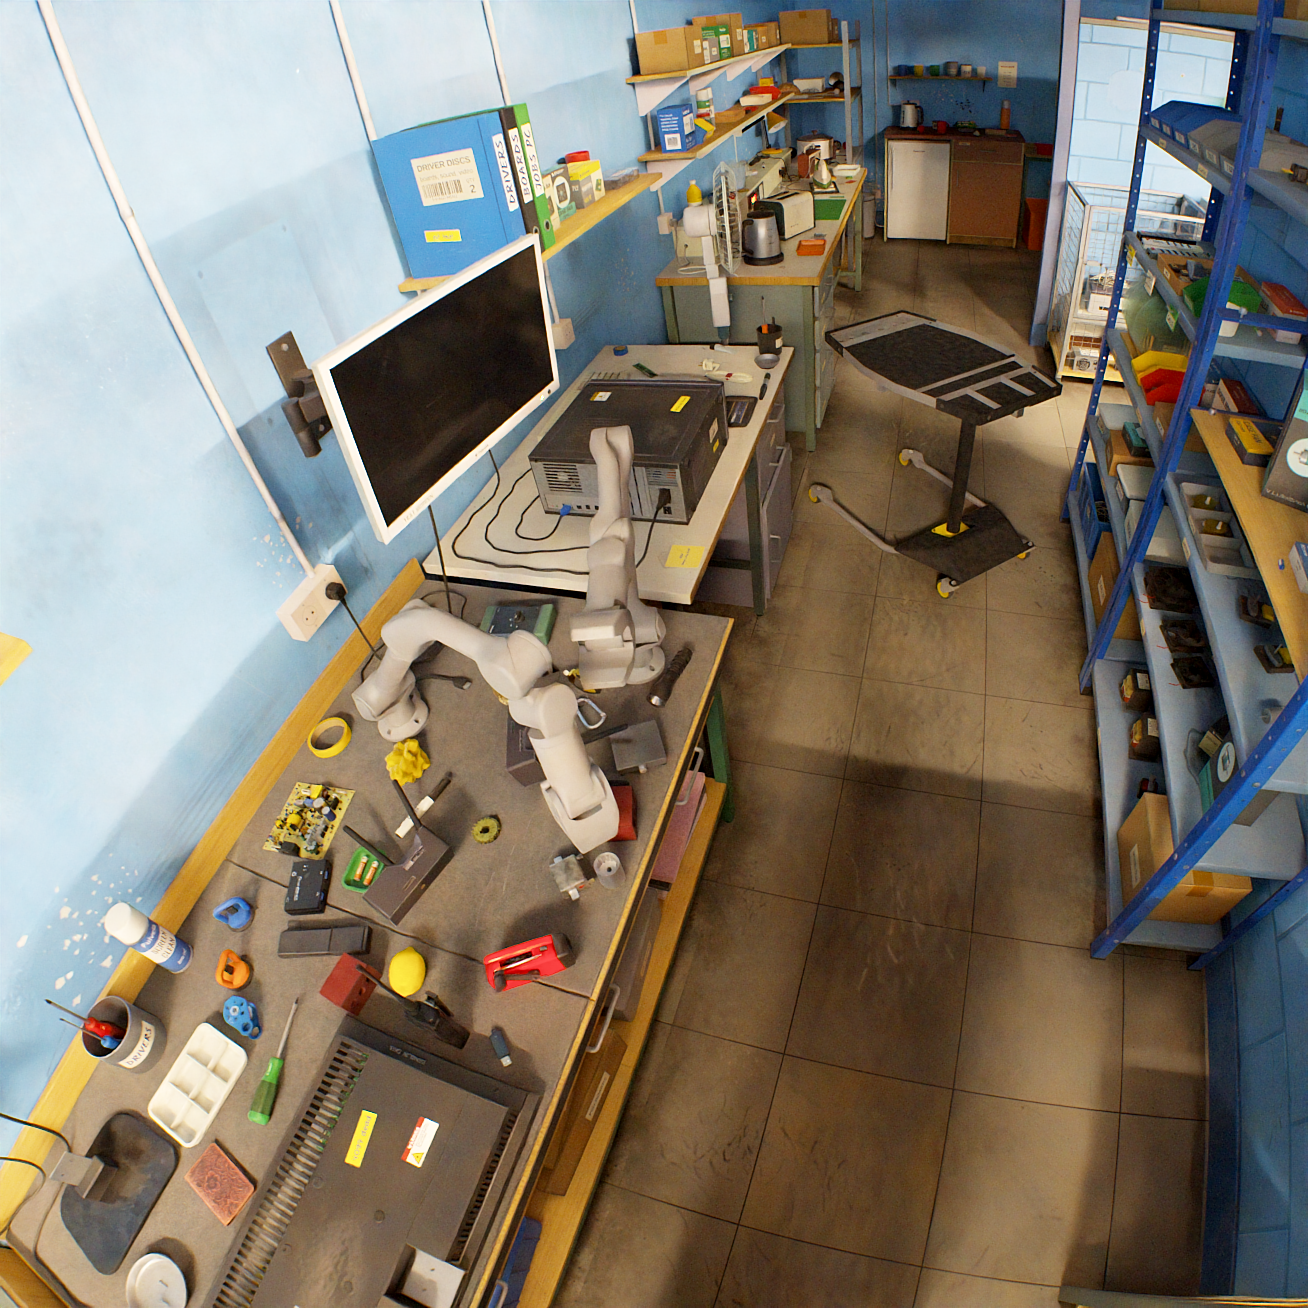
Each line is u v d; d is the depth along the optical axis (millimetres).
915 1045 1514
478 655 891
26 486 810
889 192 5228
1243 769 1013
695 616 1486
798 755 2149
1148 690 1855
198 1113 860
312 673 1425
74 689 921
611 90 2248
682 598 1520
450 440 1114
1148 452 2039
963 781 1999
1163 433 1659
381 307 1450
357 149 1273
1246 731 1047
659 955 1558
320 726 1384
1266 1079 1081
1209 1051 1337
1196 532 1363
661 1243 1278
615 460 1254
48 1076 849
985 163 4814
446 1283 675
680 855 1646
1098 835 1803
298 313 1238
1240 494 1183
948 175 4978
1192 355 1386
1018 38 4408
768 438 2280
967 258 5098
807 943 1737
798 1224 1274
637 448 1623
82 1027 873
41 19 624
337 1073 850
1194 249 1719
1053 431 3223
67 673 907
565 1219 1174
